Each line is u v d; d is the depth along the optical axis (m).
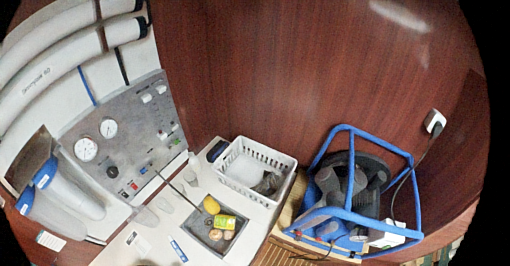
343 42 0.338
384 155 0.425
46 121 0.157
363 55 0.320
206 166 0.841
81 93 0.249
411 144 0.317
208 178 0.780
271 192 0.688
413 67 0.215
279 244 0.809
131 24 0.260
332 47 0.369
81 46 0.170
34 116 0.115
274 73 0.545
